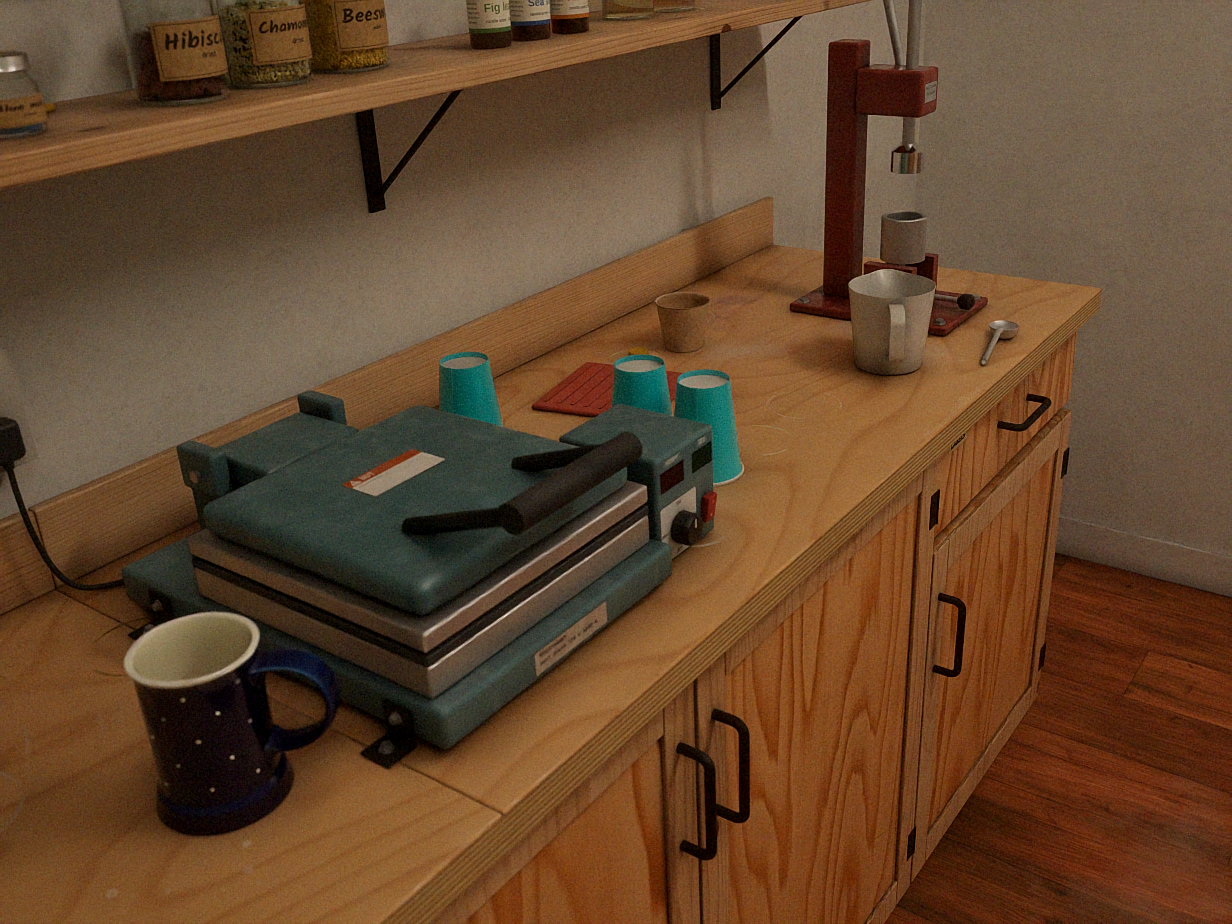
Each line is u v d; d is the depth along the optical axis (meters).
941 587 1.677
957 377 1.629
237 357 1.385
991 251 2.783
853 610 1.445
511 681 0.997
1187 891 1.964
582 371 1.697
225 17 1.134
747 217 2.179
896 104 1.743
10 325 1.164
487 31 1.360
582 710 1.004
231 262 1.351
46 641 1.142
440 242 1.609
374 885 0.836
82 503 1.232
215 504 1.077
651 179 1.967
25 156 0.906
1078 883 1.991
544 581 1.039
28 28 1.117
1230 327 2.537
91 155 0.947
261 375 1.418
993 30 2.599
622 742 1.015
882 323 1.608
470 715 0.962
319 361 1.485
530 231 1.752
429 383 1.605
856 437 1.470
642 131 1.919
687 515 1.189
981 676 1.960
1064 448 2.049
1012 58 2.597
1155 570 2.821
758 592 1.164
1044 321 1.815
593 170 1.840
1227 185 2.440
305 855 0.866
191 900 0.832
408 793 0.921
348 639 0.991
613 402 1.422
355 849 0.869
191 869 0.859
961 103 2.698
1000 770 2.251
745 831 1.328
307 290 1.446
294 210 1.405
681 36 1.548
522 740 0.972
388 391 1.548
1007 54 2.600
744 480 1.379
